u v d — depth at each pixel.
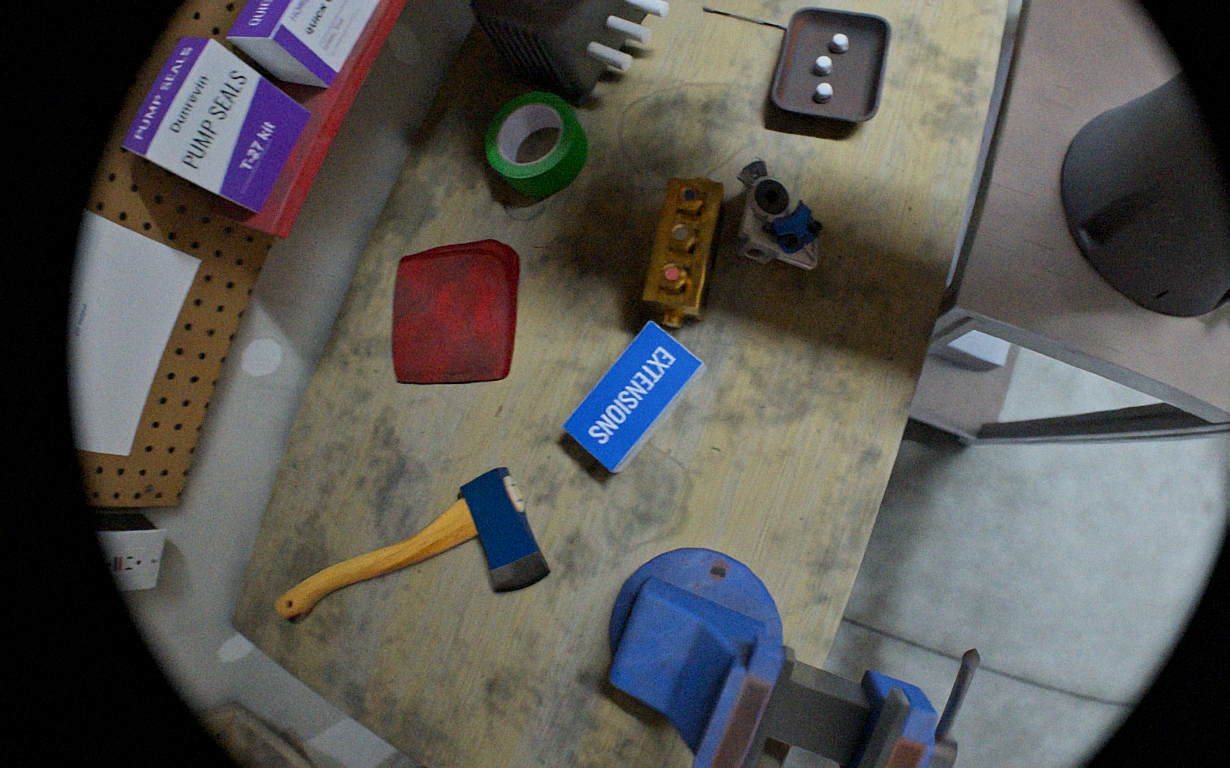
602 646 0.506
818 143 0.559
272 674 0.685
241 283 0.482
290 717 0.739
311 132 0.415
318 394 0.622
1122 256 0.439
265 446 0.592
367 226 0.645
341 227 0.607
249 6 0.370
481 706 0.517
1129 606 1.130
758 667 0.342
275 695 0.698
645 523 0.521
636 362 0.511
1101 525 1.184
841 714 0.385
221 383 0.514
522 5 0.522
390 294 0.627
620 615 0.494
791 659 0.342
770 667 0.341
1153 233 0.401
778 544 0.494
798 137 0.565
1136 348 0.452
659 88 0.609
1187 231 0.371
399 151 0.653
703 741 0.339
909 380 0.499
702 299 0.513
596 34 0.556
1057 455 1.237
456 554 0.552
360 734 0.956
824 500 0.494
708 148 0.582
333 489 0.594
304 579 0.581
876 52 0.551
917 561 1.259
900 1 0.573
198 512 0.520
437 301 0.605
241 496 0.574
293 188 0.402
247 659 0.631
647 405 0.501
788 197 0.524
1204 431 0.503
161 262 0.398
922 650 1.217
